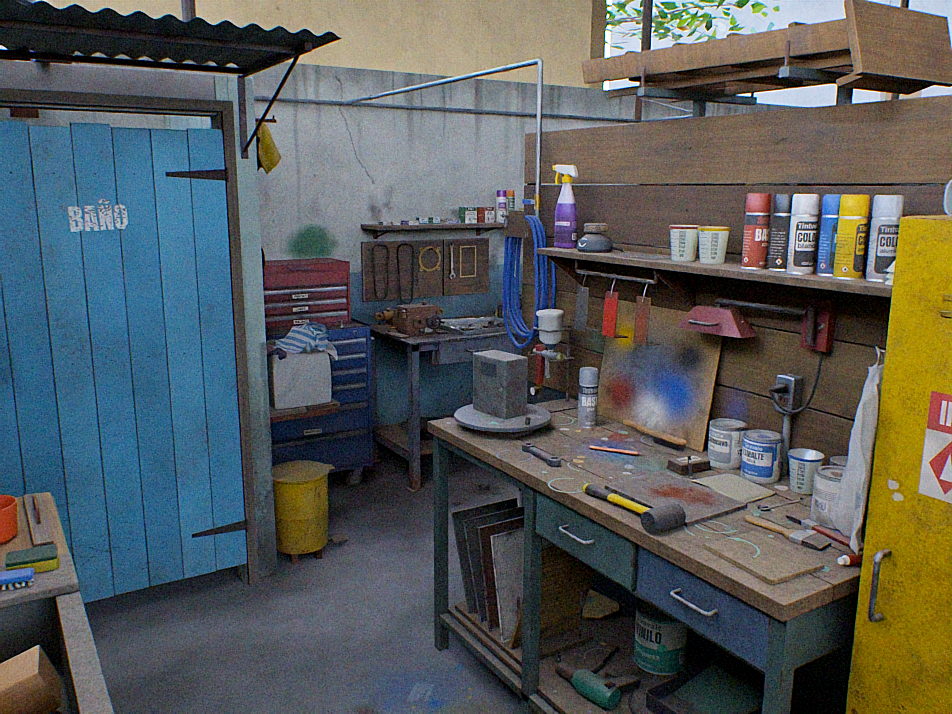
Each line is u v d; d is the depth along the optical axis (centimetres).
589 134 290.9
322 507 367.4
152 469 316.3
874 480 161.0
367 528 406.1
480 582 285.2
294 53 256.2
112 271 296.1
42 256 283.3
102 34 226.6
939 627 152.7
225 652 297.5
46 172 279.4
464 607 293.1
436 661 292.5
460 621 288.8
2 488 289.7
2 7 207.0
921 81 196.9
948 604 150.7
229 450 331.2
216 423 326.4
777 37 202.7
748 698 238.9
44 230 282.2
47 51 304.5
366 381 448.6
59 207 283.4
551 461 236.7
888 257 189.9
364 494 451.0
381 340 502.4
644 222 271.7
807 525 194.6
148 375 309.2
